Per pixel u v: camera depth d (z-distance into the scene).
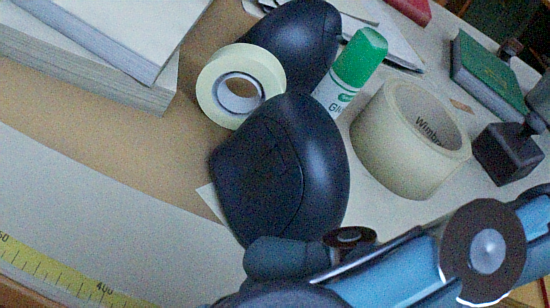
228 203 0.231
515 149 0.370
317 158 0.209
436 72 0.566
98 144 0.243
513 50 0.751
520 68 0.860
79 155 0.231
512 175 0.359
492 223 0.052
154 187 0.233
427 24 0.709
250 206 0.223
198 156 0.266
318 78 0.369
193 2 0.341
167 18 0.306
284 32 0.354
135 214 0.214
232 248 0.216
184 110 0.298
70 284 0.166
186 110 0.299
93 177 0.223
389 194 0.302
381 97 0.330
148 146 0.258
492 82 0.551
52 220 0.191
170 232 0.212
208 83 0.291
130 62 0.264
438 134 0.350
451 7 3.991
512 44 0.753
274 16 0.365
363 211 0.276
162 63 0.261
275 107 0.238
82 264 0.177
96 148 0.240
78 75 0.271
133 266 0.187
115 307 0.164
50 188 0.206
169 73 0.286
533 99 0.634
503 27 2.854
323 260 0.104
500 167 0.372
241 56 0.278
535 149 0.394
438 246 0.052
